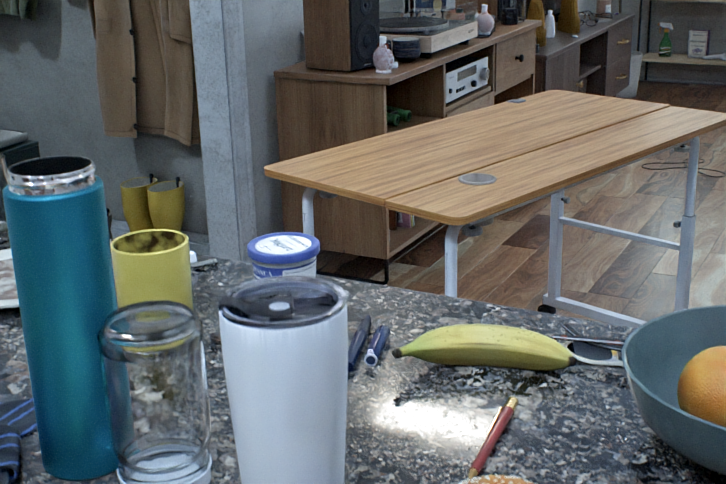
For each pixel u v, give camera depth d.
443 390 0.948
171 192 3.704
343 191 2.224
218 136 3.495
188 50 3.539
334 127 3.484
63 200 0.745
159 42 3.630
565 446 0.848
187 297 1.087
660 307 3.416
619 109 2.905
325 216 3.613
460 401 0.927
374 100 3.379
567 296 3.528
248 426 0.699
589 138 2.602
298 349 0.670
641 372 0.877
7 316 1.143
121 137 3.924
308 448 0.699
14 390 0.973
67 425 0.801
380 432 0.879
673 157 5.216
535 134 2.646
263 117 3.635
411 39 3.639
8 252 1.299
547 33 5.289
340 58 3.437
